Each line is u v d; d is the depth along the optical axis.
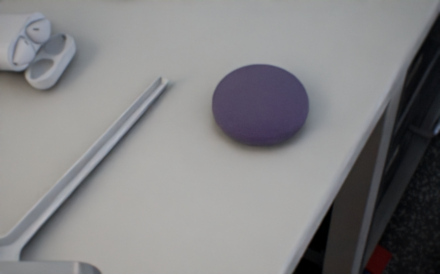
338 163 0.563
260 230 0.538
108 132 0.572
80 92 0.598
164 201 0.551
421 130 1.179
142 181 0.559
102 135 0.570
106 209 0.548
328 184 0.555
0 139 0.579
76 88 0.600
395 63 0.607
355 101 0.590
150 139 0.576
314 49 0.615
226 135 0.577
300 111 0.570
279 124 0.564
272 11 0.635
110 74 0.606
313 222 0.543
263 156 0.567
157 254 0.531
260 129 0.562
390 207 1.246
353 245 0.995
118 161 0.567
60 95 0.597
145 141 0.575
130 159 0.568
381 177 0.994
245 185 0.556
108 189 0.556
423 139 1.304
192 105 0.591
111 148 0.573
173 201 0.550
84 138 0.578
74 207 0.549
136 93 0.597
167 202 0.550
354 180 0.898
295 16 0.632
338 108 0.587
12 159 0.570
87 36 0.625
